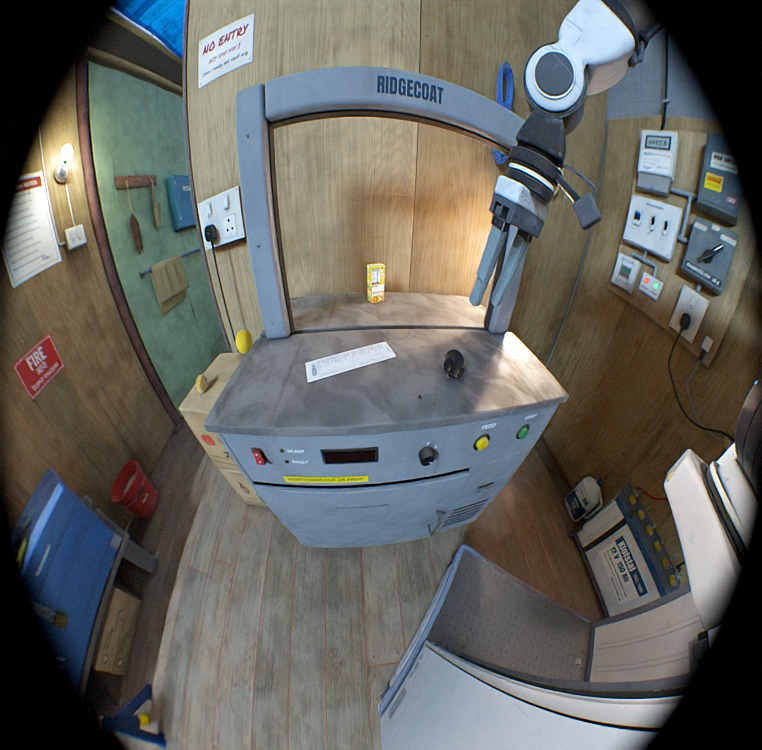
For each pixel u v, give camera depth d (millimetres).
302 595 560
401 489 398
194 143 320
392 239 657
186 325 1169
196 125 287
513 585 453
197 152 343
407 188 564
